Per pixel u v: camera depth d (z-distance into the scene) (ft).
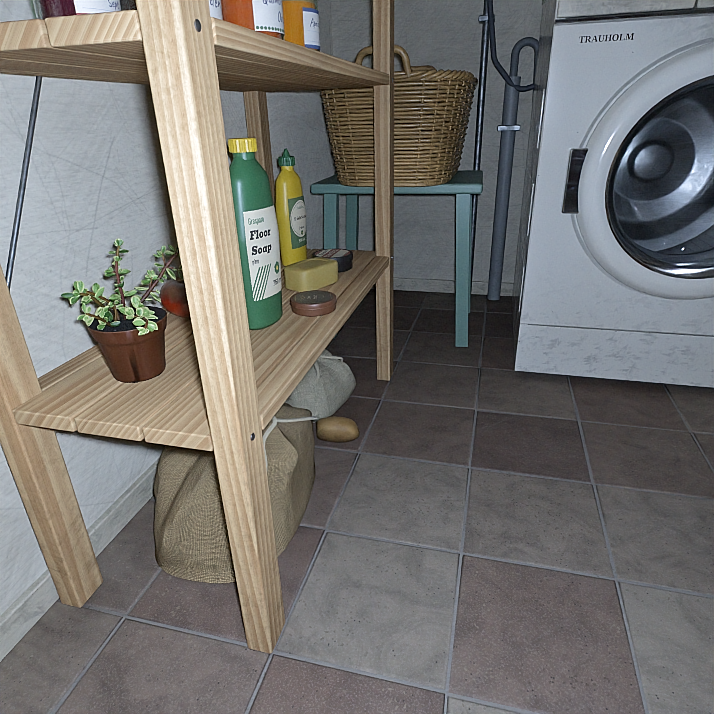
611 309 3.595
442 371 4.134
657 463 2.990
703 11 2.801
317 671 1.925
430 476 2.942
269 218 2.260
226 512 1.718
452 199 5.533
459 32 4.890
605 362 3.767
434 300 5.726
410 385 3.936
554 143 3.264
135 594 2.261
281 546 2.421
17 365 1.801
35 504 1.973
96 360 2.141
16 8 1.869
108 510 2.540
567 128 3.212
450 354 4.425
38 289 2.060
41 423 1.775
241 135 3.552
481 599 2.189
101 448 2.481
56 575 2.141
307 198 4.883
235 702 1.829
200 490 2.246
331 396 3.488
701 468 2.934
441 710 1.786
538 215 3.463
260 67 1.842
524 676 1.886
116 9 1.623
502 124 4.960
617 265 3.327
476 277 5.816
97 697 1.860
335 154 3.983
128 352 1.870
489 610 2.140
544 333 3.793
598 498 2.744
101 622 2.138
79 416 1.733
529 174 4.149
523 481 2.882
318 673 1.918
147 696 1.857
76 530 2.136
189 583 2.307
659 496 2.737
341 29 5.133
